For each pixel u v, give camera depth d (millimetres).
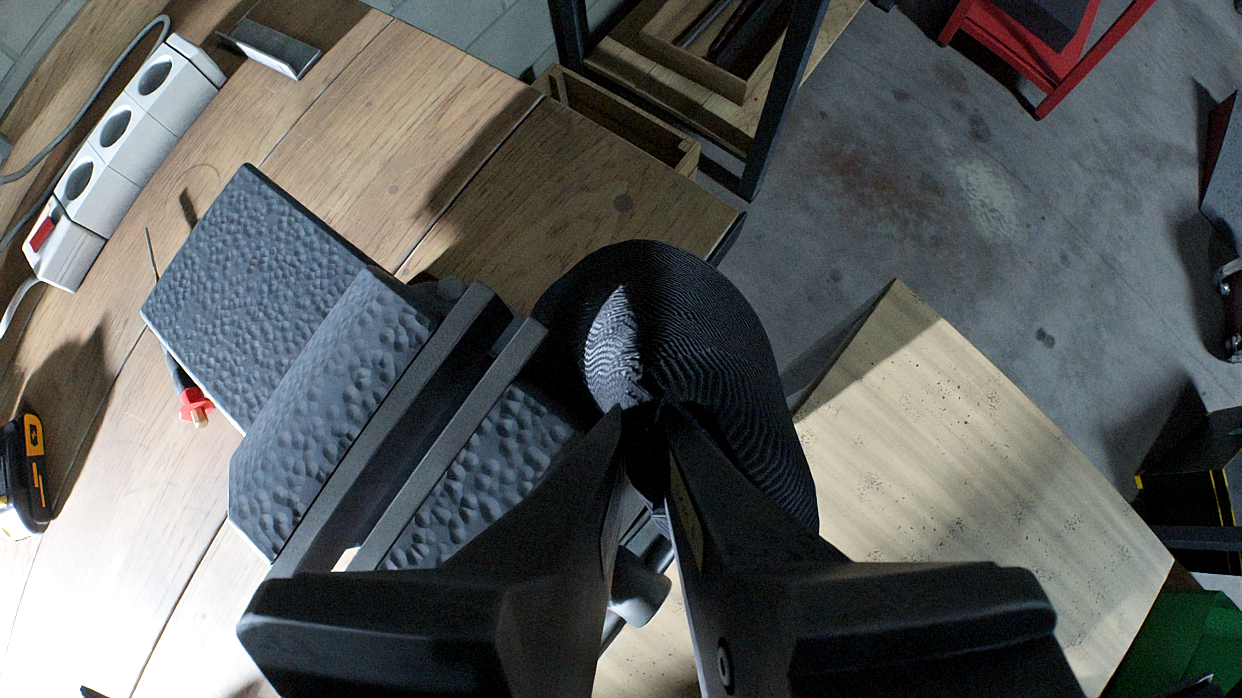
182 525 347
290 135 402
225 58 425
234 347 241
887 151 1352
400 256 377
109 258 392
